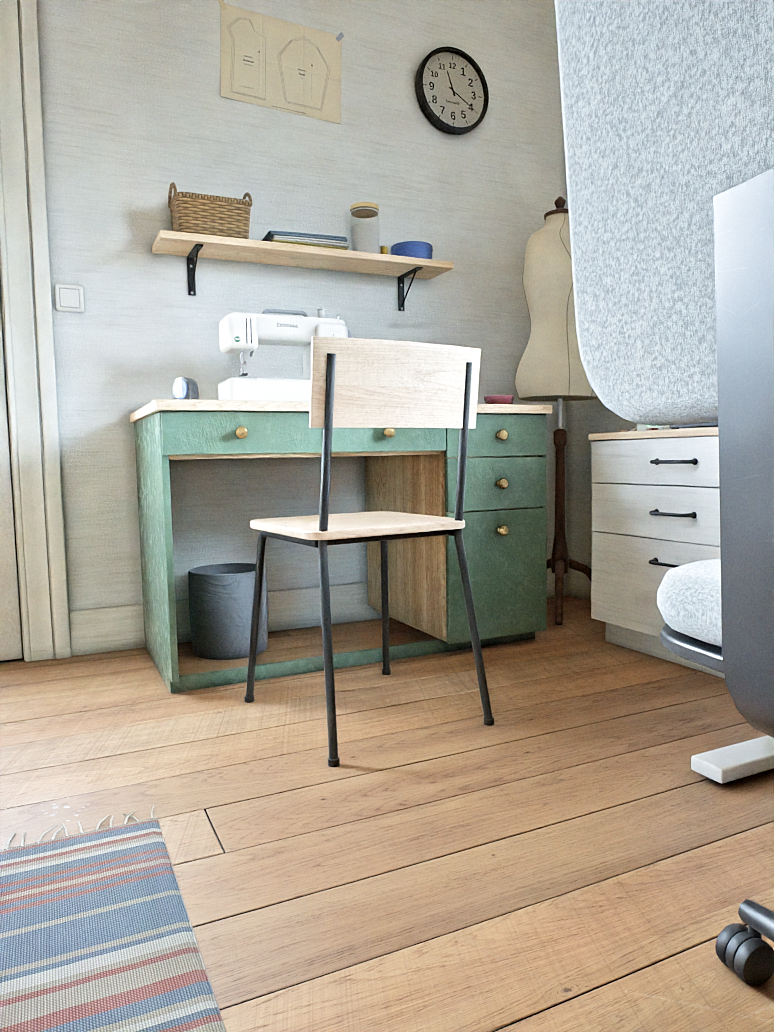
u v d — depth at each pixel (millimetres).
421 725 1612
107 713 1726
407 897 981
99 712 1734
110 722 1666
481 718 1647
